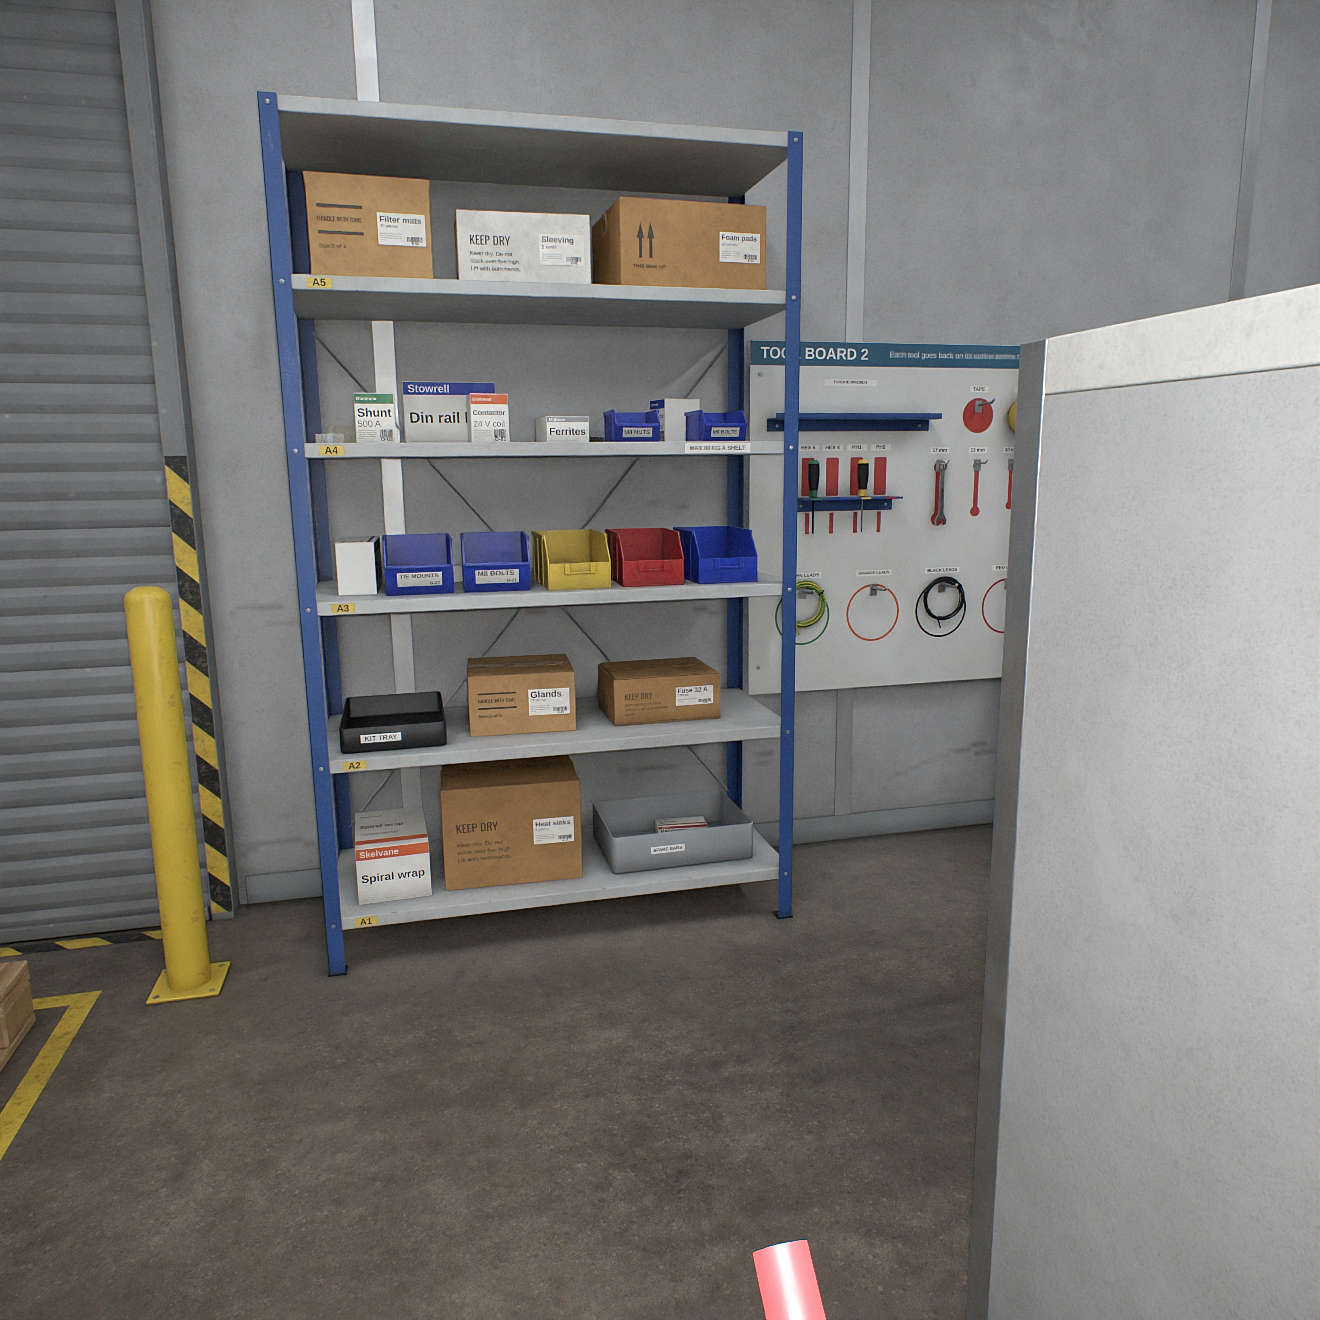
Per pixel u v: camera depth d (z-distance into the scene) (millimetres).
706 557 2620
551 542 2511
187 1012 2149
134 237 2304
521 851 2438
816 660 2912
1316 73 3020
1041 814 1106
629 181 2469
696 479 2775
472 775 2482
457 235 2151
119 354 2341
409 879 2373
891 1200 1583
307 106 1963
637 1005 2159
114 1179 1647
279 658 2587
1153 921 941
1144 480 920
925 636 2987
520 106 2487
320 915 2606
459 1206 1579
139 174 2239
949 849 3005
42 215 2255
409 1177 1645
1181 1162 923
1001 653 3062
